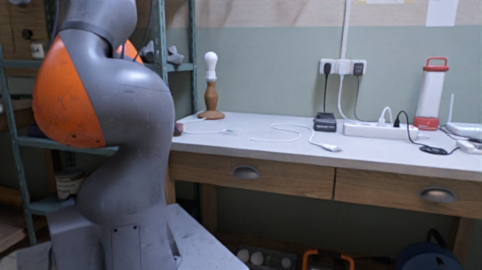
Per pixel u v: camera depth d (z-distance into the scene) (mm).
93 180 567
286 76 1430
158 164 575
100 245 546
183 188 1739
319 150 916
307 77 1406
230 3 1415
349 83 1365
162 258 596
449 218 1396
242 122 1297
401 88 1314
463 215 852
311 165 932
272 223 1644
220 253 686
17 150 1521
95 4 536
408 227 1455
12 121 1481
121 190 543
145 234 571
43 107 474
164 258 600
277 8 1366
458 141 963
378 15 1269
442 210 864
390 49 1289
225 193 1674
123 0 572
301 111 1453
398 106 1335
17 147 1516
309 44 1369
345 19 1295
